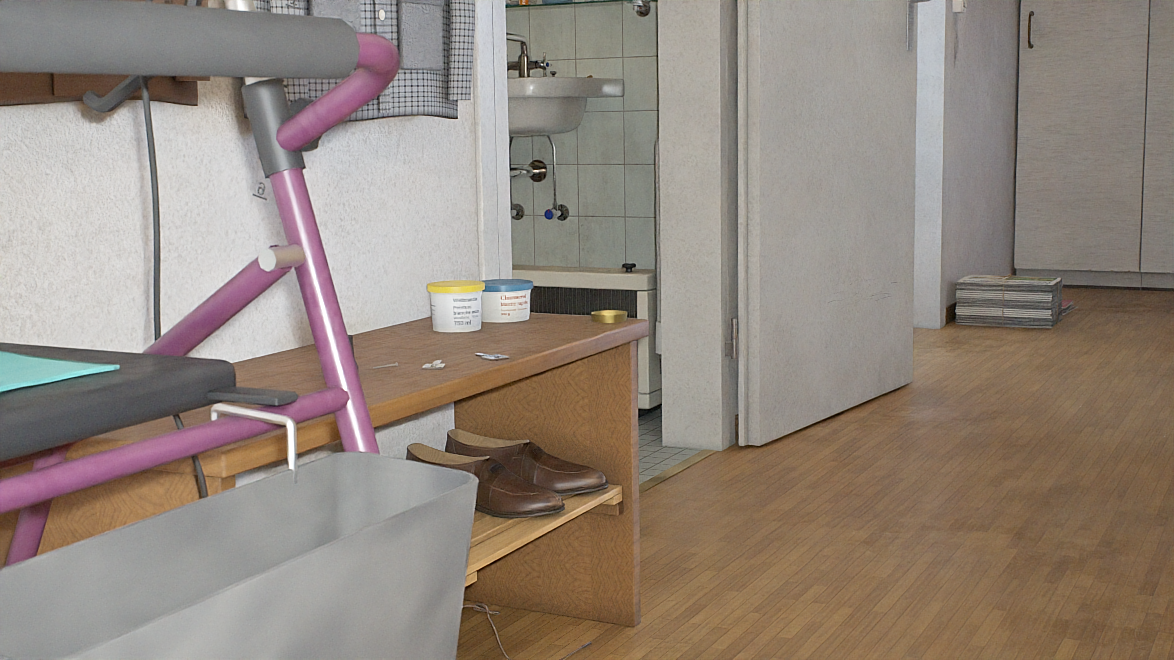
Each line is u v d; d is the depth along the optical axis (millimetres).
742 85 3109
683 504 2780
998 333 4825
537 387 2136
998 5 5575
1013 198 6023
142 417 930
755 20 3093
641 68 4085
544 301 3717
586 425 2106
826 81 3377
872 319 3693
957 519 2643
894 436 3327
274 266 999
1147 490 2818
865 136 3581
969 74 5202
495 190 2293
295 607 754
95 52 699
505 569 2206
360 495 957
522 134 3851
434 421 2192
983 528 2583
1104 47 5761
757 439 3222
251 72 810
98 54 701
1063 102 5861
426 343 1883
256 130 1028
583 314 3670
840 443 3267
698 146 3138
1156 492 2802
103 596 773
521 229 4335
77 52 689
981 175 5461
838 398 3552
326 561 771
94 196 1569
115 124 1591
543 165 4263
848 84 3478
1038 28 5866
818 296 3419
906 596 2229
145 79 1033
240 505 867
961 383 3956
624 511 2097
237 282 1022
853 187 3542
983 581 2293
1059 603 2185
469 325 1981
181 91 1589
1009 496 2793
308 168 1893
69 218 1540
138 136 1622
